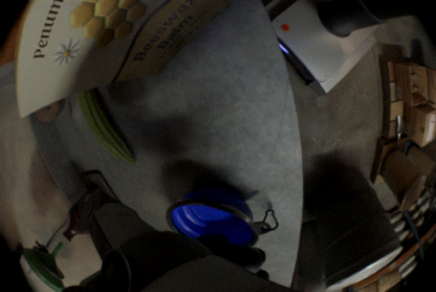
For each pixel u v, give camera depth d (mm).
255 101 148
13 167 107
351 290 524
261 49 124
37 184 189
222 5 100
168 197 245
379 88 637
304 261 967
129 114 189
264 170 180
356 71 668
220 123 167
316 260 880
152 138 197
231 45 128
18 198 102
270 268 319
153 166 220
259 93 144
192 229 226
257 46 123
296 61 613
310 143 988
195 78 150
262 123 156
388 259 288
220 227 239
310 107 884
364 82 676
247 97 148
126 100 180
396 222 777
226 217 230
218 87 150
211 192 184
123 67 89
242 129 164
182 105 167
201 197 173
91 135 234
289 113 145
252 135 165
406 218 677
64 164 296
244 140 169
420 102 298
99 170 278
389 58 481
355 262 384
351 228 575
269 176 182
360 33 375
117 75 91
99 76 73
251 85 142
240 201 183
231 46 129
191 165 201
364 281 502
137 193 268
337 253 559
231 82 145
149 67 122
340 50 468
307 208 1254
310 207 1241
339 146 933
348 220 645
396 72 423
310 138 973
